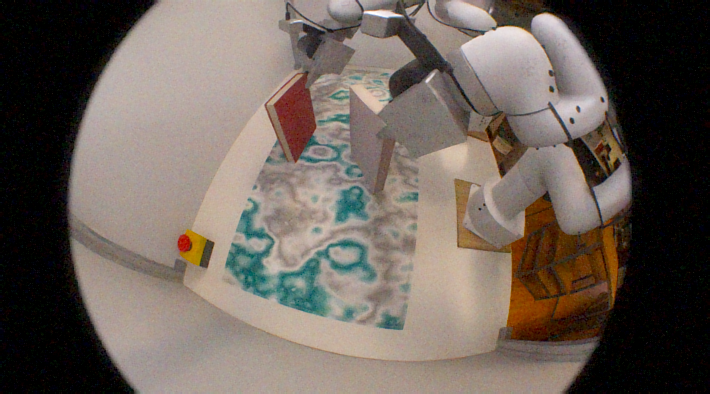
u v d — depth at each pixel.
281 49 0.546
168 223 0.291
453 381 0.149
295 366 0.181
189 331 0.137
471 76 0.105
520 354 0.153
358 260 0.349
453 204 0.395
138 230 0.194
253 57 0.423
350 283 0.331
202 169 0.391
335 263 0.347
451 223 0.376
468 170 0.438
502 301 0.289
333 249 0.358
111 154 0.094
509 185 0.248
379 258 0.350
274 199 0.406
